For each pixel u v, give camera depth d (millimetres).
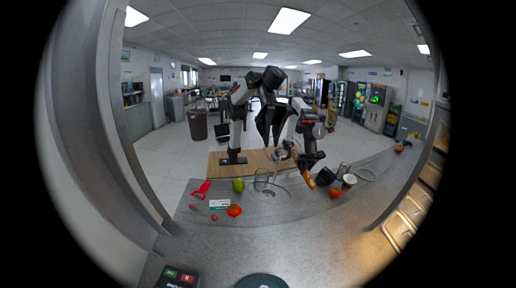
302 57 4986
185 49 3940
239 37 3147
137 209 157
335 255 112
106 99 135
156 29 1873
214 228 261
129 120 2050
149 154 1920
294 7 1385
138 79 2667
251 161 815
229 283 93
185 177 1520
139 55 2622
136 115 2302
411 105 1313
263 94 377
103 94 126
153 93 2845
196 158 2015
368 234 113
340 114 4873
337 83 4673
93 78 80
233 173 692
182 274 80
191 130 2596
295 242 199
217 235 238
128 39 1812
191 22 1966
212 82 10282
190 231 236
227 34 2874
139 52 2587
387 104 2218
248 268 138
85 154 76
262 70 10108
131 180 181
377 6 490
